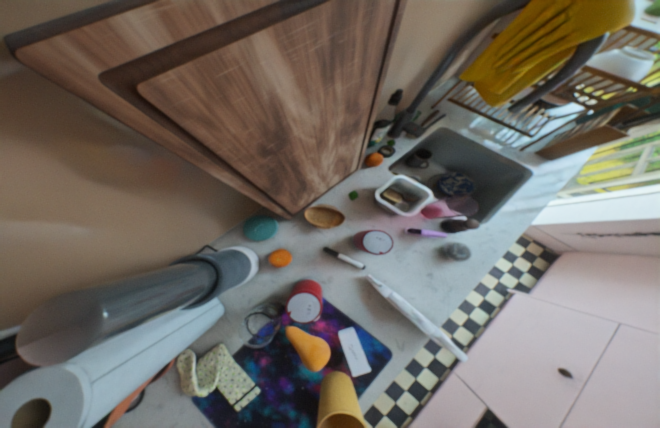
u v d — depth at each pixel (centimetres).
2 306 21.6
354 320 41.9
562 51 26.5
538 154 57.7
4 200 13.7
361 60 20.2
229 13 10.5
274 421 35.6
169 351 27.5
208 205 32.9
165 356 26.8
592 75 37.5
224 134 16.3
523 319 100.6
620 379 64.5
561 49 24.4
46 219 16.7
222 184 30.3
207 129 14.9
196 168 23.6
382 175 55.7
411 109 48.3
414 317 36.0
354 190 53.7
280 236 49.1
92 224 20.4
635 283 87.8
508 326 102.7
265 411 36.2
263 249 47.9
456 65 62.1
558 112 64.3
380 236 37.5
